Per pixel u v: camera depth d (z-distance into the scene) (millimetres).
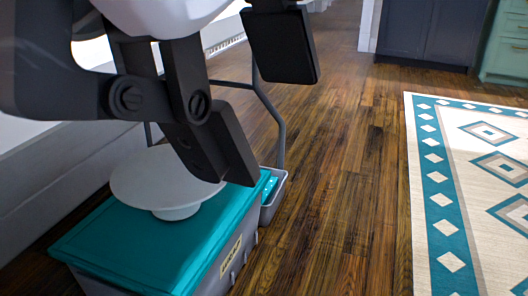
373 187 1419
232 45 3177
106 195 1320
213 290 833
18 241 1036
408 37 2839
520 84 2661
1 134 205
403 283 1001
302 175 1481
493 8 2657
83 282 775
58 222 1177
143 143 1593
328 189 1400
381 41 2916
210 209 873
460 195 1376
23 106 69
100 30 102
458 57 2790
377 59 3066
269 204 1147
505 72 2604
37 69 70
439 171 1529
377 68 2895
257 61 176
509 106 2276
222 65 2823
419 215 1265
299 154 1630
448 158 1631
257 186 963
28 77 69
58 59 74
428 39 2792
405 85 2545
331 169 1527
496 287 981
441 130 1894
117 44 102
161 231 798
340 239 1158
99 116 87
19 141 218
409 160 1604
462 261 1070
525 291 966
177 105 101
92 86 82
